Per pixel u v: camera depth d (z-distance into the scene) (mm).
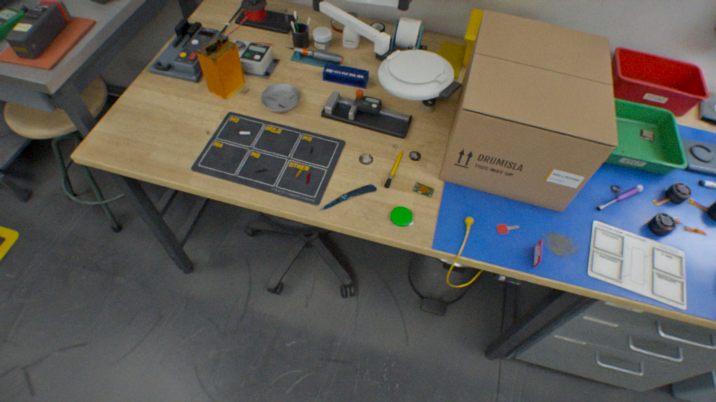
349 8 1370
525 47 933
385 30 1342
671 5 1097
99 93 1427
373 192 989
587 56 926
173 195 1663
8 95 1086
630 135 1124
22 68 974
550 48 936
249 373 1466
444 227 942
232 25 1324
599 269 896
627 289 874
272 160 1025
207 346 1510
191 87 1159
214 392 1426
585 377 1504
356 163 1035
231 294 1623
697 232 959
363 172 1020
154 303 1588
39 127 1332
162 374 1450
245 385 1444
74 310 1557
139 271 1657
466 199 987
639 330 1018
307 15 1369
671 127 1090
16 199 1814
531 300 1385
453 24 1318
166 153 1027
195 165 1006
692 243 947
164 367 1463
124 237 1736
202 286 1635
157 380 1438
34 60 978
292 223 1284
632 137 1120
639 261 910
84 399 1392
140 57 1821
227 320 1566
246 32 1306
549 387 1481
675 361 1018
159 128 1071
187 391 1424
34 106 1095
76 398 1392
